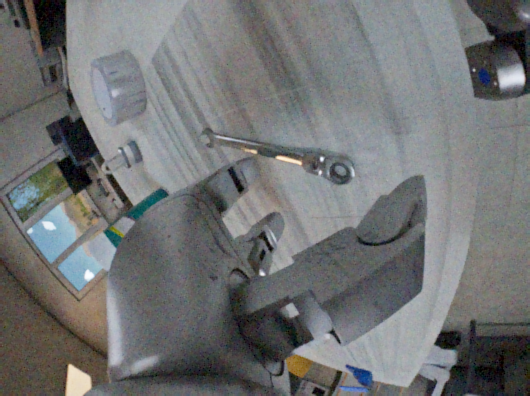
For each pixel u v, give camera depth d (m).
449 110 0.079
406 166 0.114
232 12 0.100
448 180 0.101
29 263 1.254
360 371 0.499
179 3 0.106
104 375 1.397
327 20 0.082
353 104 0.109
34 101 1.236
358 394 2.180
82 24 0.173
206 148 0.208
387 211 0.057
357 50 0.087
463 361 1.621
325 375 2.778
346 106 0.112
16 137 1.122
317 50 0.098
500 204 0.656
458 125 0.080
